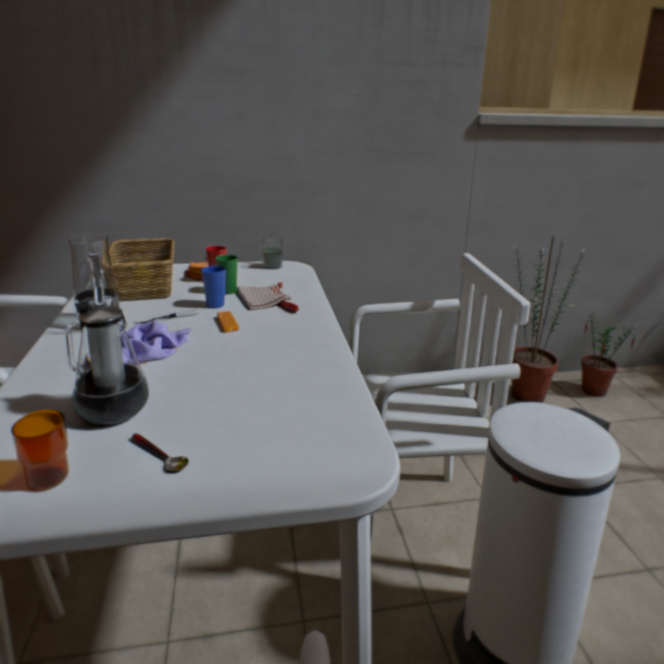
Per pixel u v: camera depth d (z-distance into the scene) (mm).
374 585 1666
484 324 2825
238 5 2130
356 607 1007
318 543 1817
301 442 993
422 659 1450
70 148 2187
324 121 2336
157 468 913
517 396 2712
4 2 1986
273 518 832
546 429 1281
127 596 1607
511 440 1244
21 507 820
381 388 1406
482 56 2369
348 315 2663
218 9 2121
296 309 1570
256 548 1790
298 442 992
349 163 2416
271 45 2199
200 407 1095
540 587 1246
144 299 1658
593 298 2897
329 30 2221
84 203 2266
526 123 2487
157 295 1656
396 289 2665
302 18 2187
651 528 1921
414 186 2507
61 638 1478
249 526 829
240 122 2274
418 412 1701
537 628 1286
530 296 2820
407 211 2541
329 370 1257
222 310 1589
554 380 2929
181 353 1320
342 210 2482
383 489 882
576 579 1242
